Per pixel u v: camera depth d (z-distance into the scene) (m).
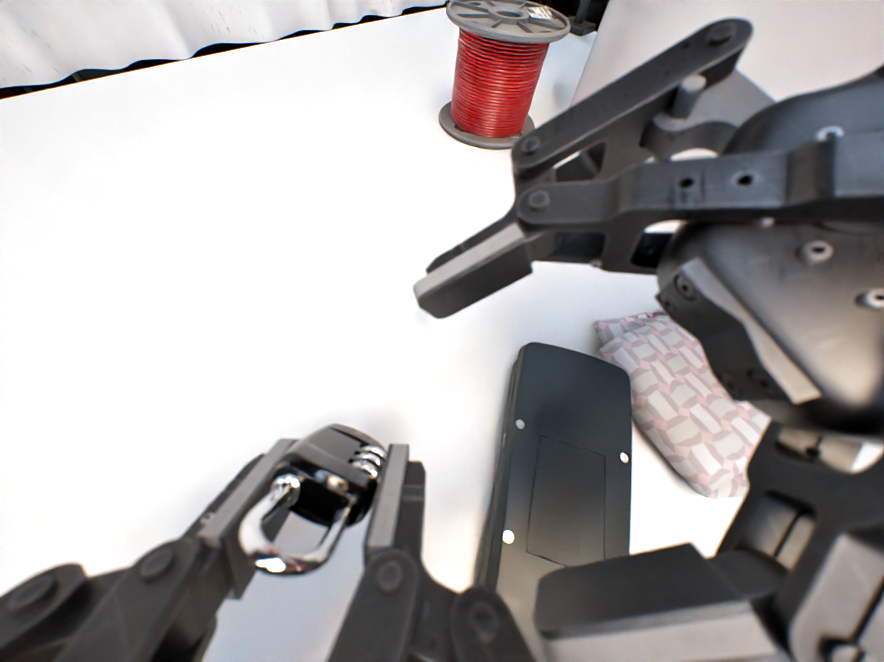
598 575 0.064
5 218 0.220
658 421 0.156
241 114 0.324
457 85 0.306
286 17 0.445
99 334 0.178
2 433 0.147
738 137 0.063
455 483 0.151
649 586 0.055
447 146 0.321
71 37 0.329
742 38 0.064
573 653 0.051
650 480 0.159
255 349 0.181
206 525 0.066
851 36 0.182
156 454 0.147
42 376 0.163
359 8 0.510
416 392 0.175
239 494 0.074
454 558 0.135
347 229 0.242
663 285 0.070
